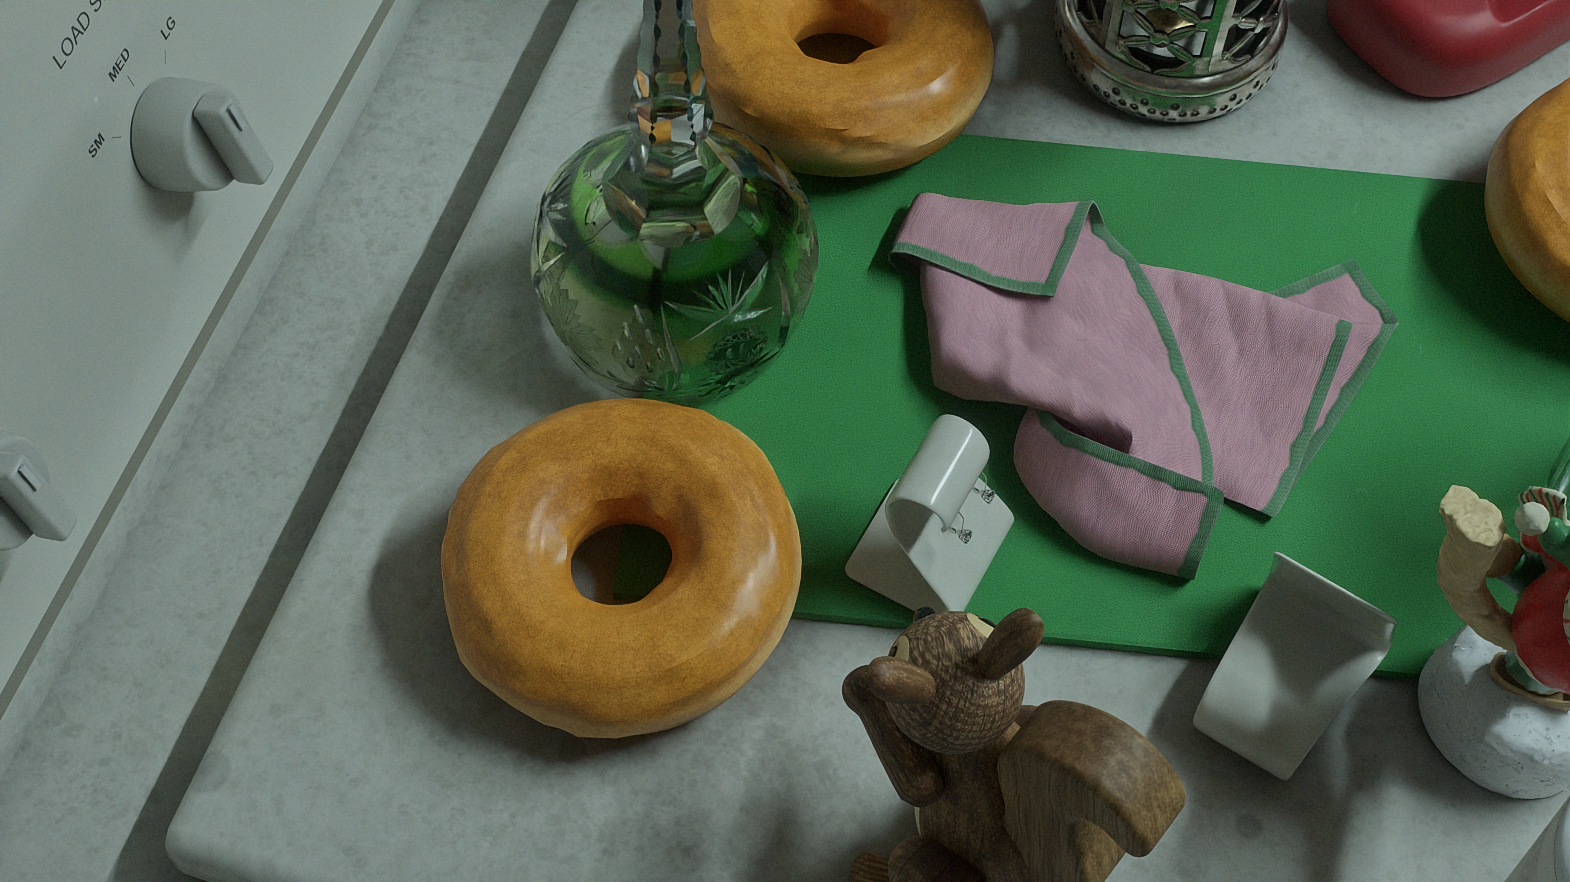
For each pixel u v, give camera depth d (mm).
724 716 691
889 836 674
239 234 775
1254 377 744
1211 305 748
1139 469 704
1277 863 672
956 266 755
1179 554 703
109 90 708
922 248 759
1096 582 712
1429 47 796
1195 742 691
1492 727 662
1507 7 803
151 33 722
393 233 806
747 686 696
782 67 760
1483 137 808
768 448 733
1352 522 724
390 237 805
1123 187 787
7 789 700
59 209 694
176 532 745
